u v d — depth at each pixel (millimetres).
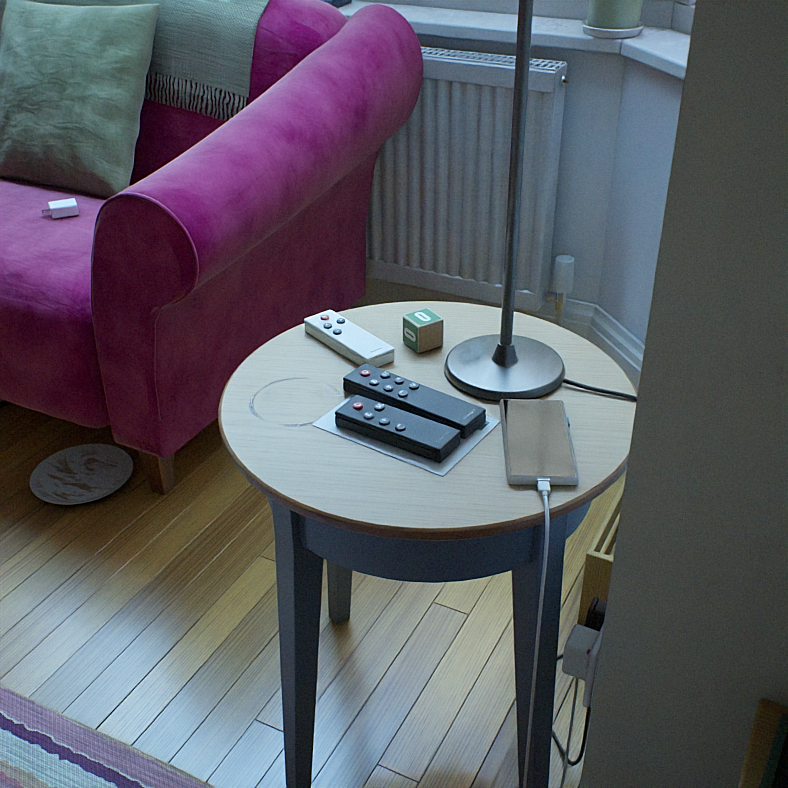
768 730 790
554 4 2025
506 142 1983
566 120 1999
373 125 1844
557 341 1249
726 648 813
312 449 1048
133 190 1473
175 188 1478
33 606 1616
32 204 1924
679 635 830
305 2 1898
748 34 578
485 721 1408
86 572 1686
